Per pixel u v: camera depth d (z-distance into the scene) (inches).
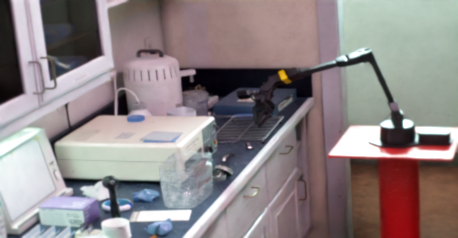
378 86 227.74
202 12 177.35
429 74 223.87
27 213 120.34
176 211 122.12
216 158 143.49
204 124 140.35
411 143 150.57
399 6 220.37
